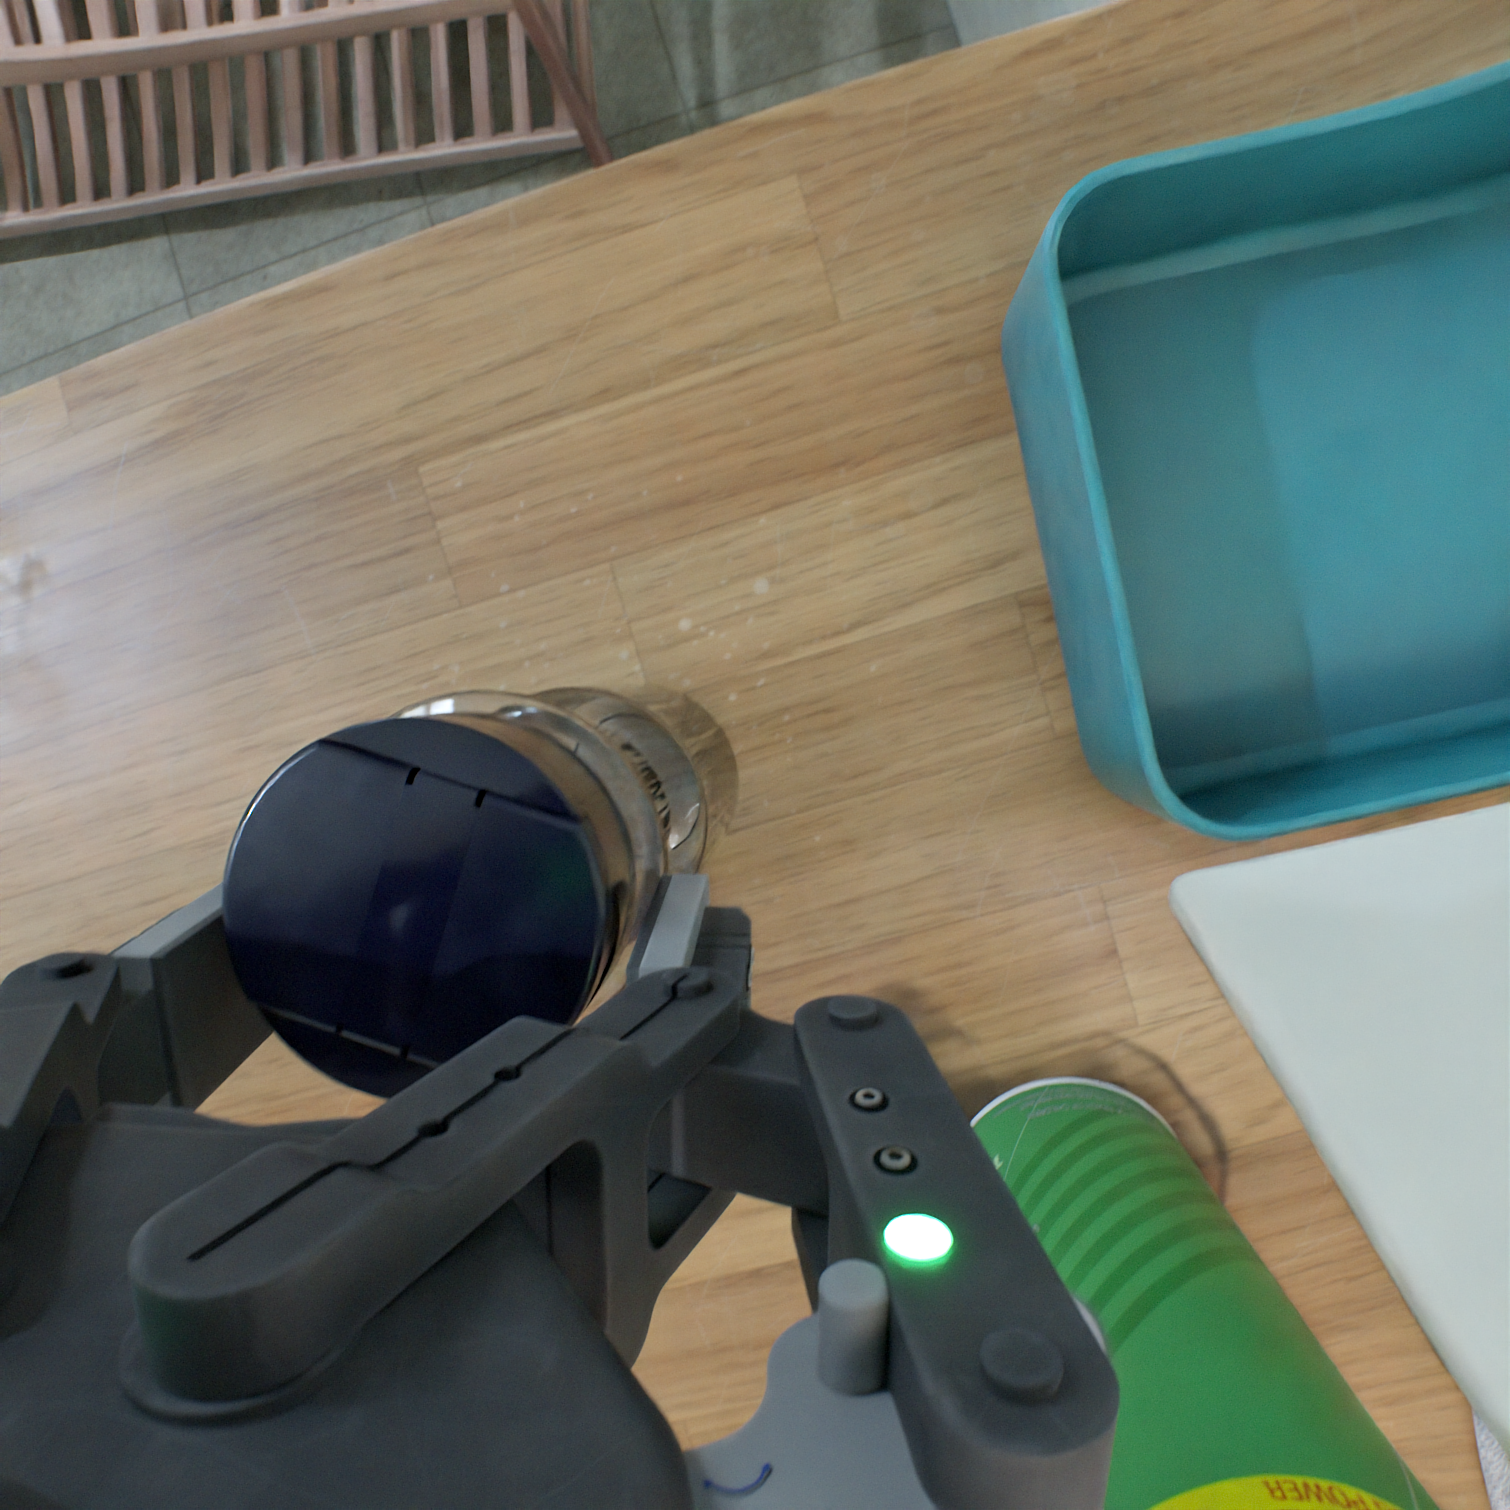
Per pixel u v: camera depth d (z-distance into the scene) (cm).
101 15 85.4
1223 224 25.3
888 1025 10.9
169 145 121.0
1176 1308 18.1
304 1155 7.5
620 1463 6.0
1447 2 26.0
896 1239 7.7
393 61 108.0
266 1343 6.2
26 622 30.6
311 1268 6.4
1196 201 23.4
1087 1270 20.1
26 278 123.8
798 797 29.0
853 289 27.8
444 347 28.9
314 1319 6.5
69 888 31.1
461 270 28.7
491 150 108.6
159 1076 13.0
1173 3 26.5
